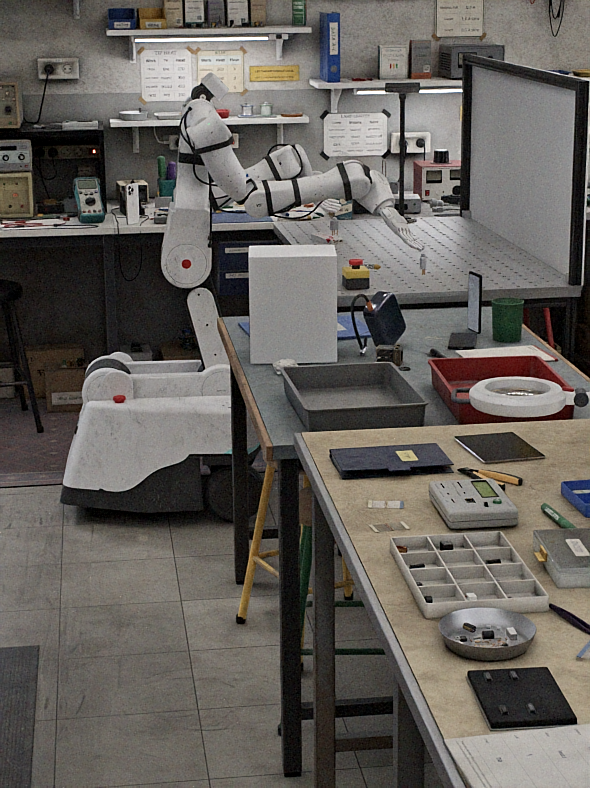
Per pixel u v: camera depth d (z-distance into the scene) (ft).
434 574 7.710
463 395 11.480
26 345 21.120
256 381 11.956
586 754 6.007
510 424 10.322
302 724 11.913
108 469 15.996
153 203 20.379
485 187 18.065
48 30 20.088
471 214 18.748
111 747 11.599
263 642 13.350
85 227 18.522
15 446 18.788
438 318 13.985
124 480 15.949
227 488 16.043
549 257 15.788
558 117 15.288
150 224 18.753
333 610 10.308
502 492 8.670
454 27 20.730
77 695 12.427
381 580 7.753
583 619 7.273
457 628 7.145
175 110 20.558
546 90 15.625
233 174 15.242
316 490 9.226
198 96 15.610
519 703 6.382
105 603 14.200
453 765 5.973
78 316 21.108
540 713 6.296
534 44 20.943
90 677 12.736
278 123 20.764
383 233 17.797
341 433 10.166
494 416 10.730
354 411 10.538
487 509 8.405
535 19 20.858
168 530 16.003
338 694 12.392
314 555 10.203
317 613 10.299
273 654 13.118
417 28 20.687
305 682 12.604
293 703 10.991
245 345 13.080
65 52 20.186
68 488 16.174
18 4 19.957
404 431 10.195
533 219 16.267
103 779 11.148
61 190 20.639
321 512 10.117
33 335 21.097
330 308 12.358
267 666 12.896
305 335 12.412
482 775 5.860
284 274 12.279
